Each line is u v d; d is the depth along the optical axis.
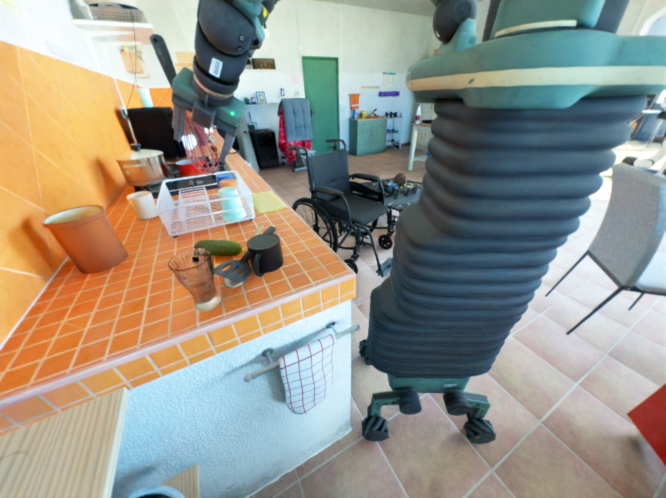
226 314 0.528
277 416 0.775
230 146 0.508
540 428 1.107
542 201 0.541
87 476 0.300
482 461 1.015
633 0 3.310
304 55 5.011
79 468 0.307
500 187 0.520
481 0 4.877
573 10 0.313
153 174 1.167
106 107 1.504
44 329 0.502
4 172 0.599
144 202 0.932
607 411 1.155
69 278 0.650
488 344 0.881
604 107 0.431
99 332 0.493
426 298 0.738
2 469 0.306
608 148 0.479
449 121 0.580
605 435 1.074
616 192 1.317
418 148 6.792
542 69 0.319
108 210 1.061
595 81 0.331
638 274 1.221
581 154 0.484
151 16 3.091
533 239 0.601
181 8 3.894
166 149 1.838
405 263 0.727
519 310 0.754
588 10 0.304
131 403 0.493
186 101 0.418
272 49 4.712
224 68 0.367
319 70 5.275
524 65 0.326
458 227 0.594
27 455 0.318
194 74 0.385
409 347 0.889
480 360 0.913
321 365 0.649
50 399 0.412
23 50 0.819
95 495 0.285
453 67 0.413
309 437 0.955
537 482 0.952
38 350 0.459
